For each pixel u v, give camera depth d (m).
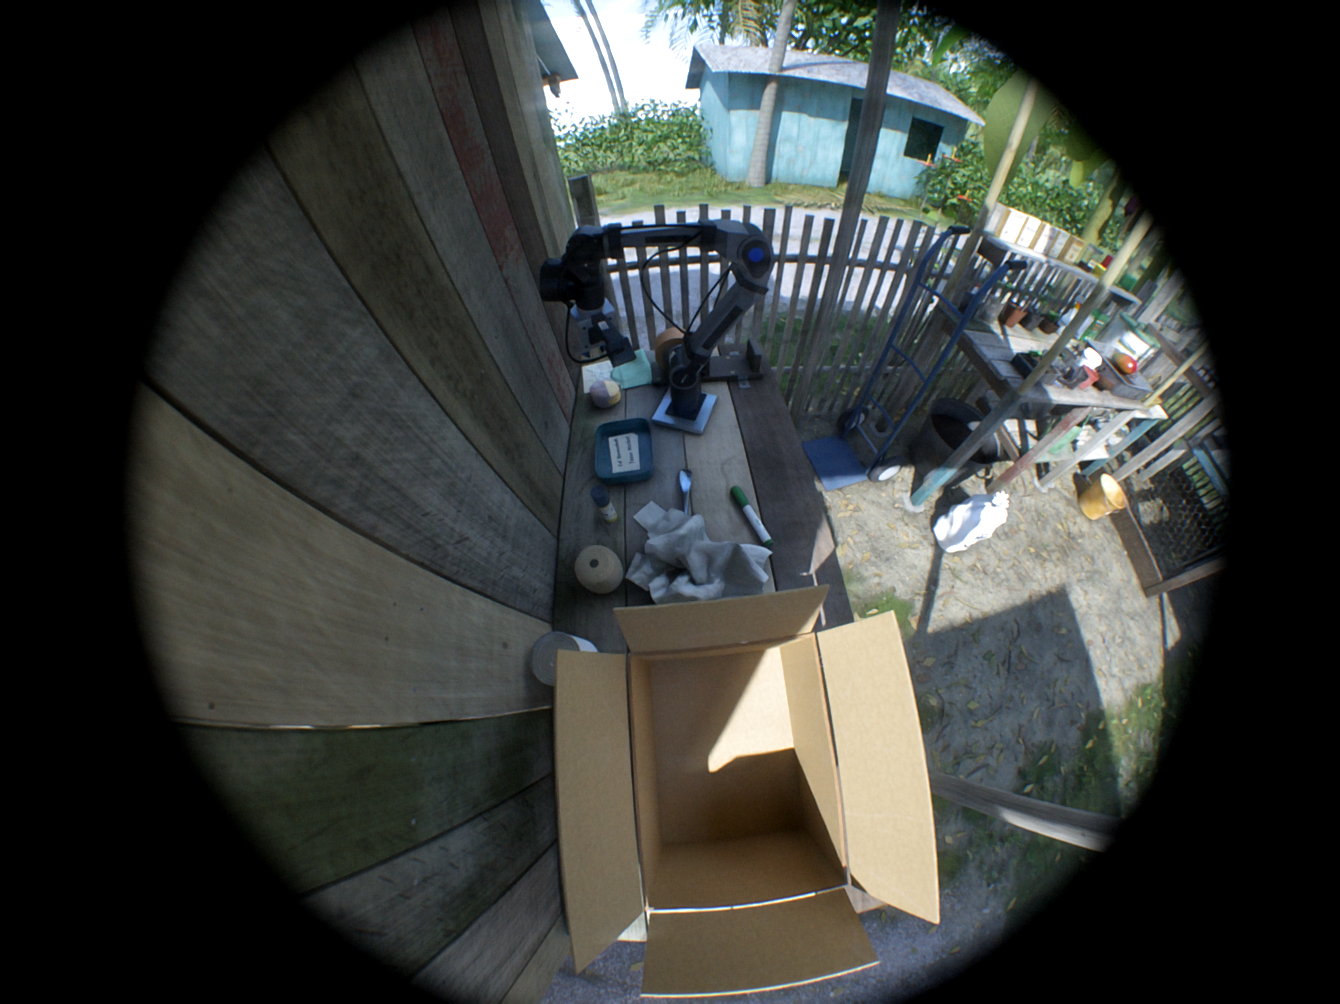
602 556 0.547
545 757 0.439
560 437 0.738
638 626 0.335
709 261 1.101
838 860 0.242
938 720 1.028
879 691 0.266
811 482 0.681
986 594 1.261
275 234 0.105
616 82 8.607
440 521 0.314
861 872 0.209
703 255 1.063
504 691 0.380
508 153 0.417
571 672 0.283
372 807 0.144
